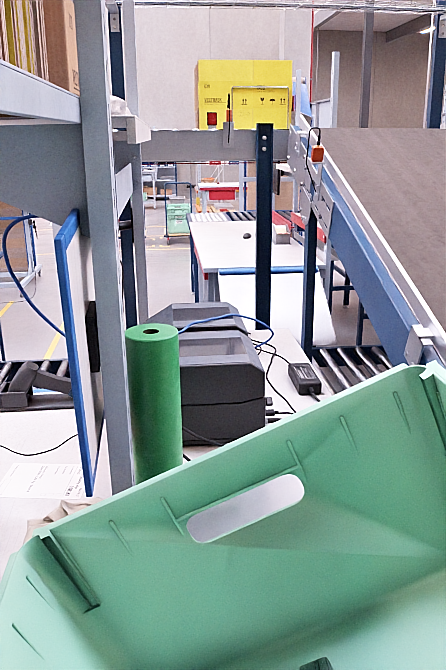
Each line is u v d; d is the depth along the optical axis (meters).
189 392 1.094
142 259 1.701
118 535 0.510
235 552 0.527
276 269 3.581
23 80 0.393
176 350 0.855
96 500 1.295
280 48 9.829
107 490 1.340
